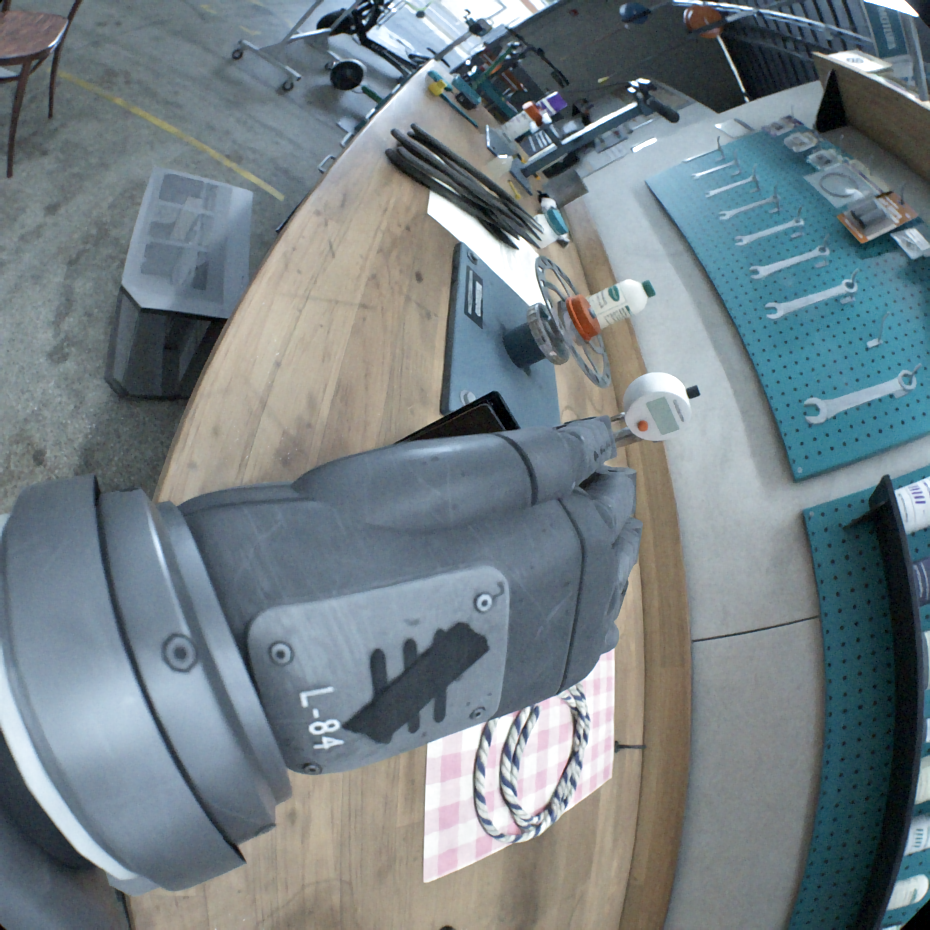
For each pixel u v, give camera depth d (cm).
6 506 51.8
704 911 26.3
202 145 111.4
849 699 30.0
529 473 7.0
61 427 66.9
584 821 32.9
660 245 87.1
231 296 69.7
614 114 70.1
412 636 5.4
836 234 49.1
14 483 54.5
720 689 47.0
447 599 5.8
